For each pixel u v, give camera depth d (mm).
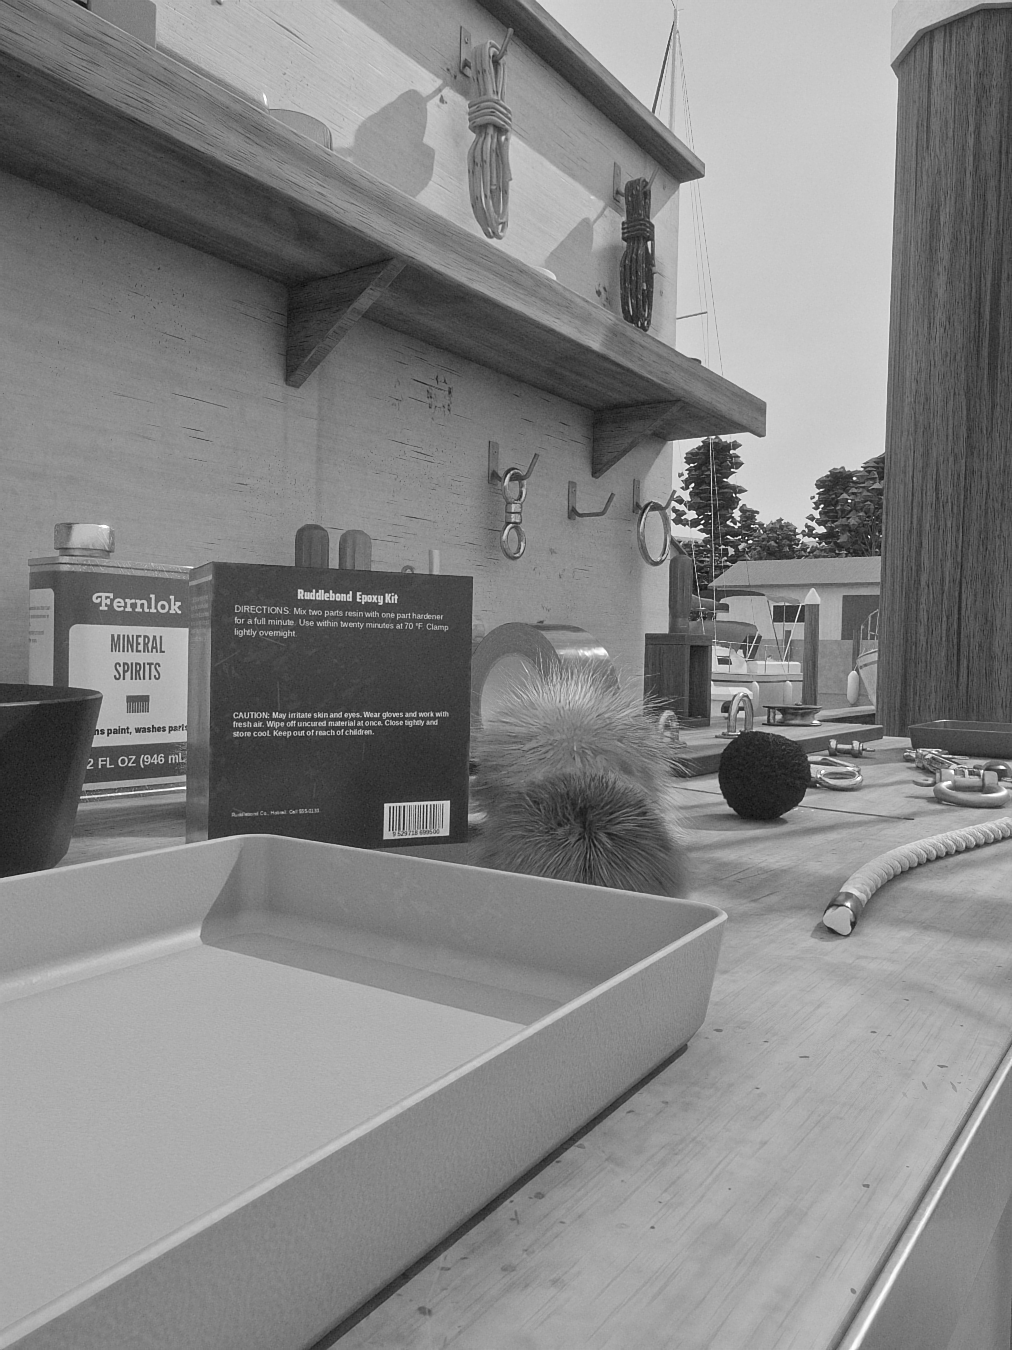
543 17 1204
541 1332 156
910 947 372
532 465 1179
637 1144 217
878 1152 216
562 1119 206
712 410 1341
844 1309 164
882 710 1872
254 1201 129
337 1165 143
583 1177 203
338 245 844
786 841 582
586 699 587
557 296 1026
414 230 846
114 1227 178
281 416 944
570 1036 202
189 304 857
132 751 693
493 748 558
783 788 640
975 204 1707
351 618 453
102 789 678
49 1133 211
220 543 892
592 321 1083
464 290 914
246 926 366
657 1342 155
